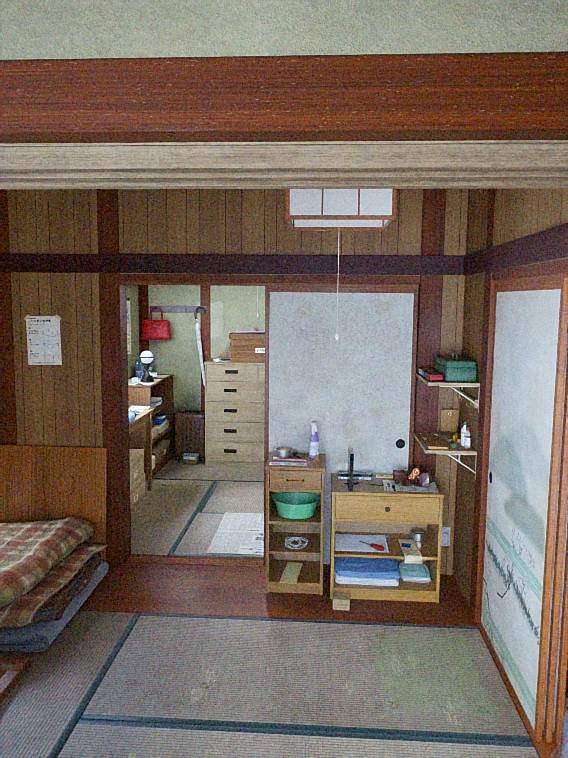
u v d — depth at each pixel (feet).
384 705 8.761
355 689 9.115
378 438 12.858
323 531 11.876
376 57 1.272
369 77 1.278
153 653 9.994
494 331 10.346
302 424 12.924
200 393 22.314
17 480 13.153
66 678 9.316
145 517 16.211
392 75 1.274
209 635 10.545
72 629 10.696
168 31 1.305
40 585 10.845
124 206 12.534
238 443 20.944
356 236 12.317
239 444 20.946
